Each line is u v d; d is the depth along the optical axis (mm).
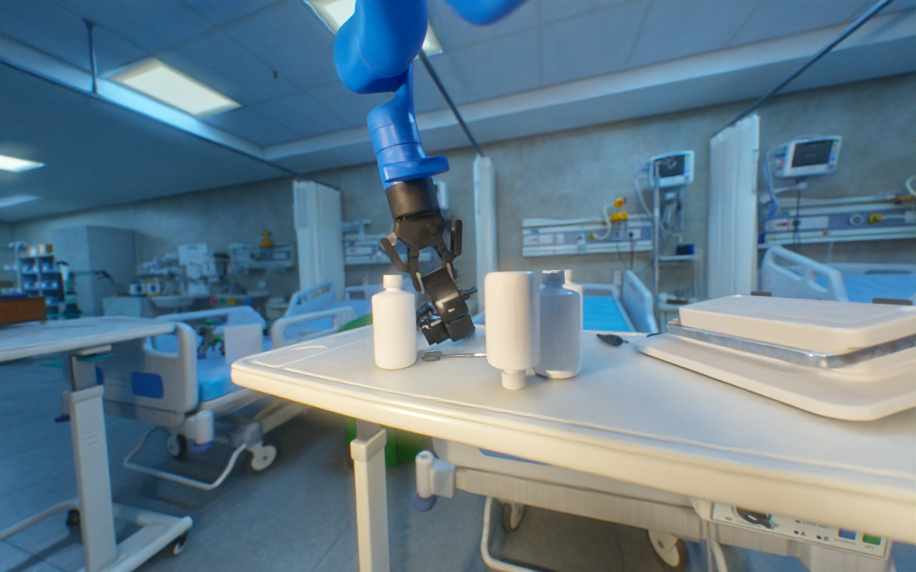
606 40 1830
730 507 520
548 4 1570
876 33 1718
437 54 1896
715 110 2334
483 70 2068
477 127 2584
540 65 2032
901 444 202
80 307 4307
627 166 2539
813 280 1662
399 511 1262
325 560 1054
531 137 2763
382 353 390
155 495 1401
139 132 2493
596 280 2664
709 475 190
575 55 1950
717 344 340
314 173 3530
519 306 293
